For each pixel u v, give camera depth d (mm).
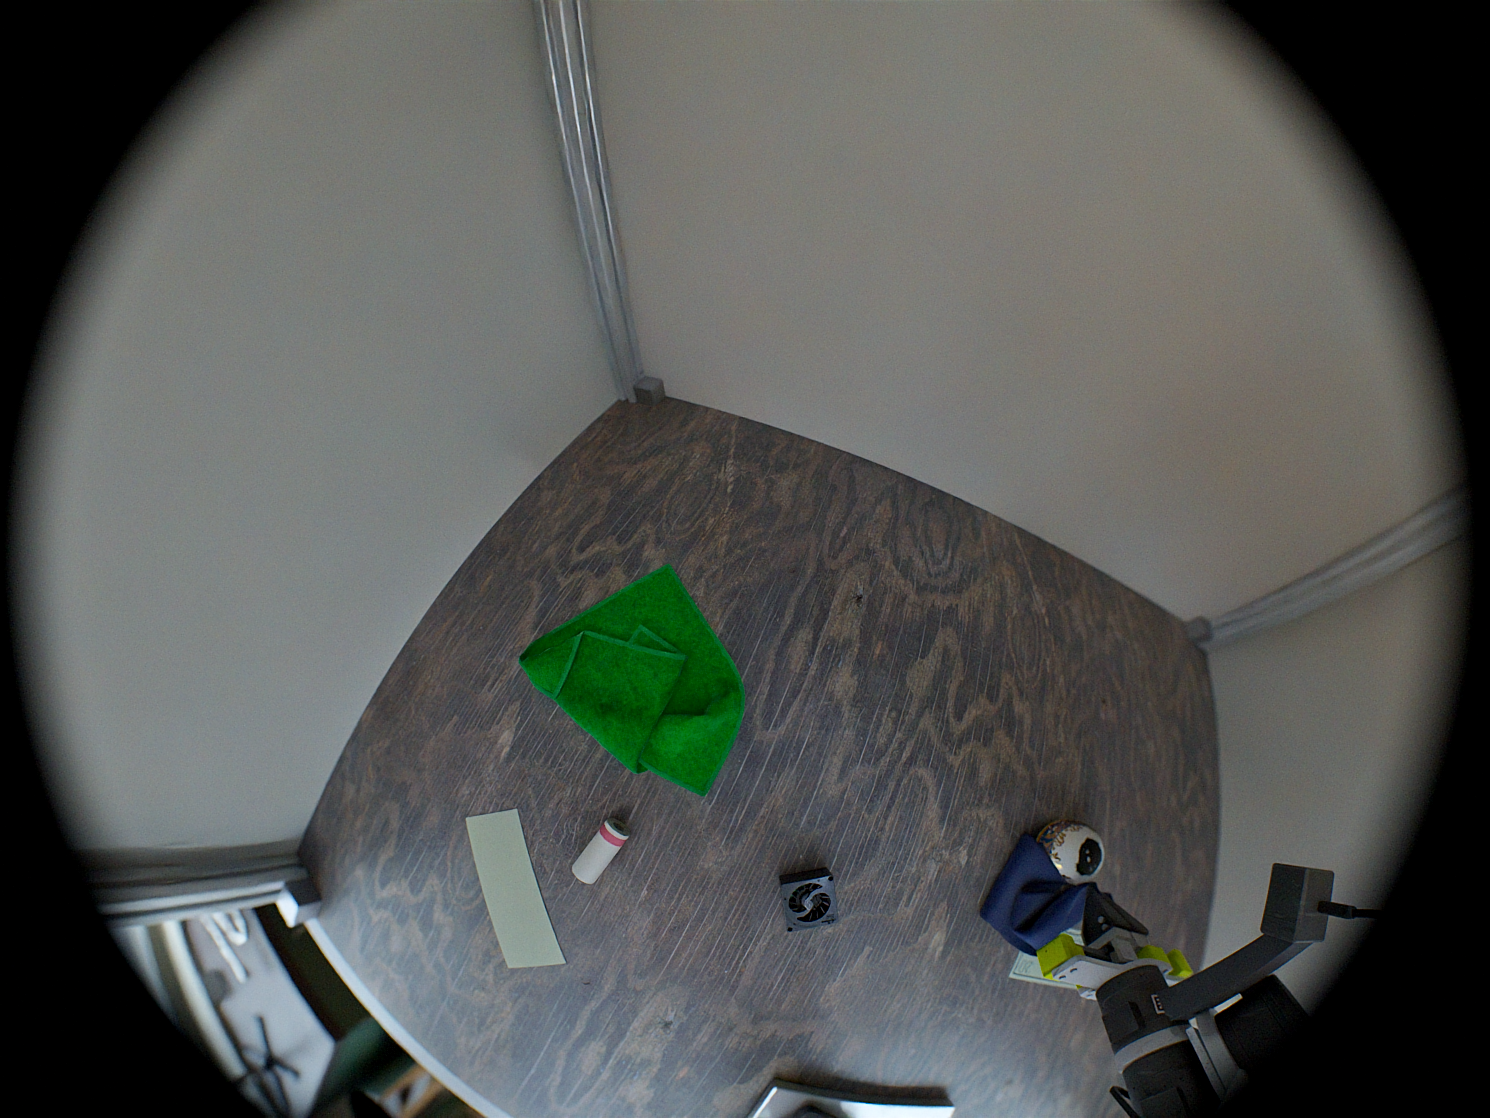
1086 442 270
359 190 91
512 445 370
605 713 270
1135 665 296
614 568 362
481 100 111
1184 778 201
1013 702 287
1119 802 210
